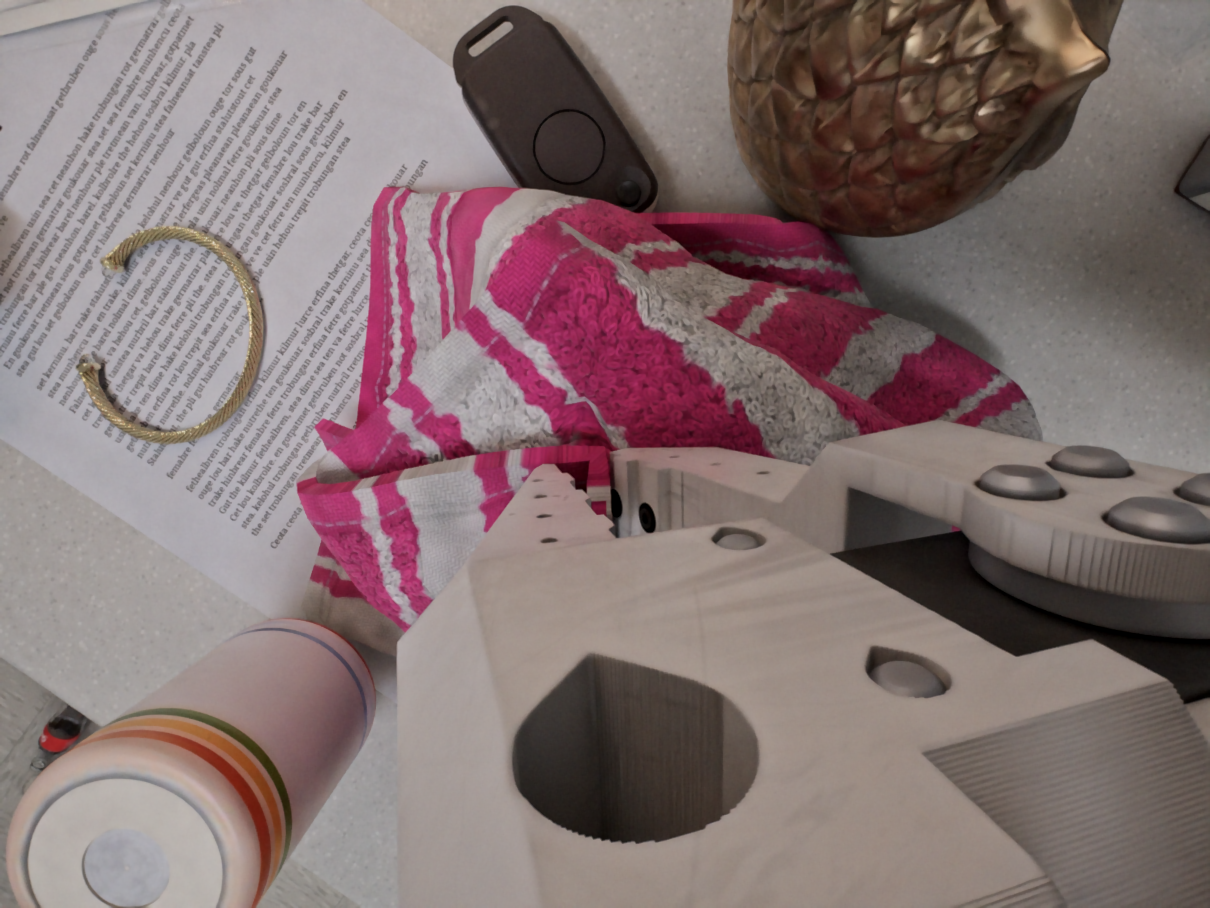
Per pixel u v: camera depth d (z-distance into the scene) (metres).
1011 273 0.215
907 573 0.059
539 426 0.129
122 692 0.229
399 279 0.202
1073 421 0.220
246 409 0.219
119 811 0.135
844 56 0.128
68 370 0.218
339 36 0.207
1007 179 0.141
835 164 0.152
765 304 0.158
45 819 0.135
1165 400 0.219
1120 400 0.219
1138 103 0.209
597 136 0.192
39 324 0.216
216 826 0.135
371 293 0.210
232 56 0.208
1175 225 0.213
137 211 0.213
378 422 0.132
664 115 0.210
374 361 0.213
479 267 0.163
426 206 0.184
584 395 0.126
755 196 0.212
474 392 0.128
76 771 0.134
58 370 0.218
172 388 0.218
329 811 0.234
